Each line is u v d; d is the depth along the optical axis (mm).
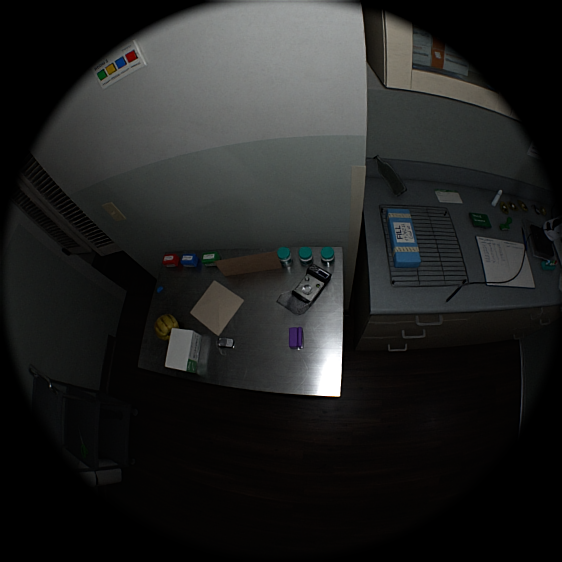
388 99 674
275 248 978
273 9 259
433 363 1422
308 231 913
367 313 956
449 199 897
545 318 820
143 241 1059
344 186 695
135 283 2138
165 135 554
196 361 823
